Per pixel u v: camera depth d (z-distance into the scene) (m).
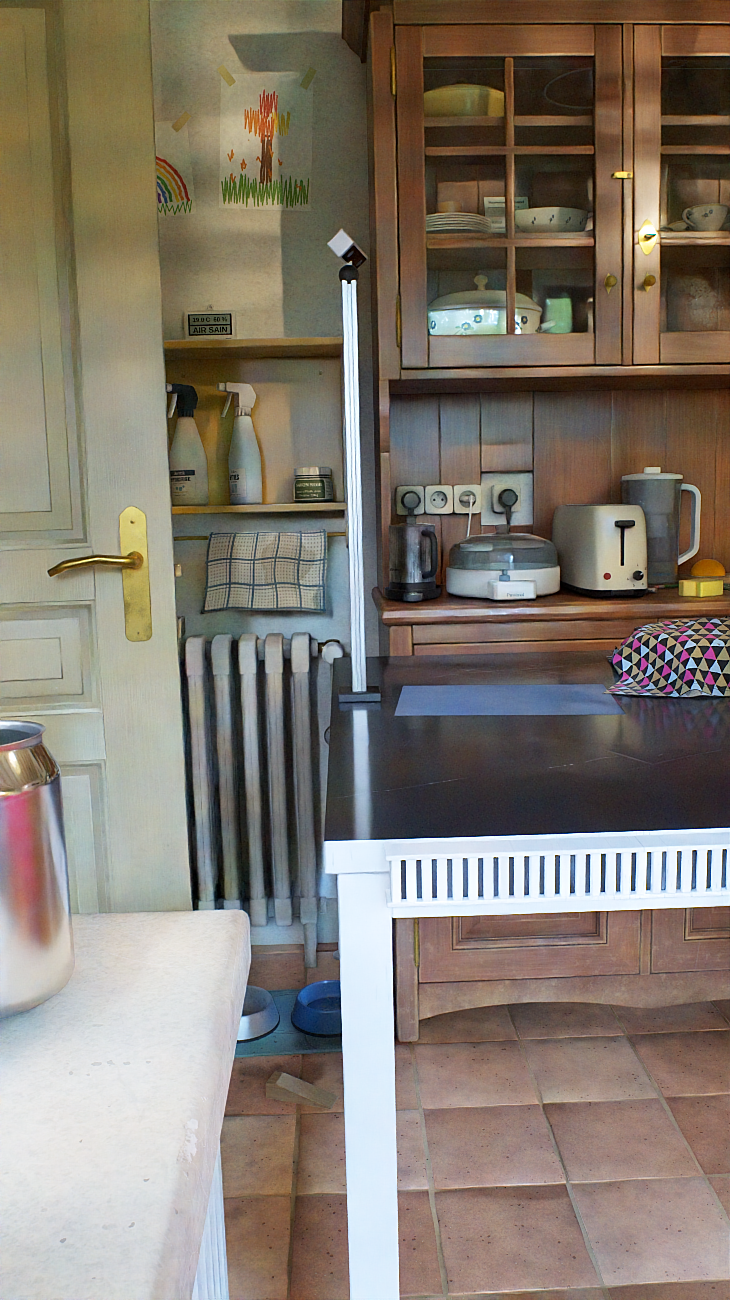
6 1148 0.323
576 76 2.239
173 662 1.624
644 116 1.990
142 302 1.541
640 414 2.351
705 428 2.360
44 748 0.415
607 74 1.977
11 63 1.470
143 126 1.506
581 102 2.247
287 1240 1.508
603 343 2.052
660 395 2.346
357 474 1.383
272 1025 2.113
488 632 1.943
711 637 1.421
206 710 2.357
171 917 0.506
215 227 2.302
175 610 1.614
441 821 0.882
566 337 2.048
